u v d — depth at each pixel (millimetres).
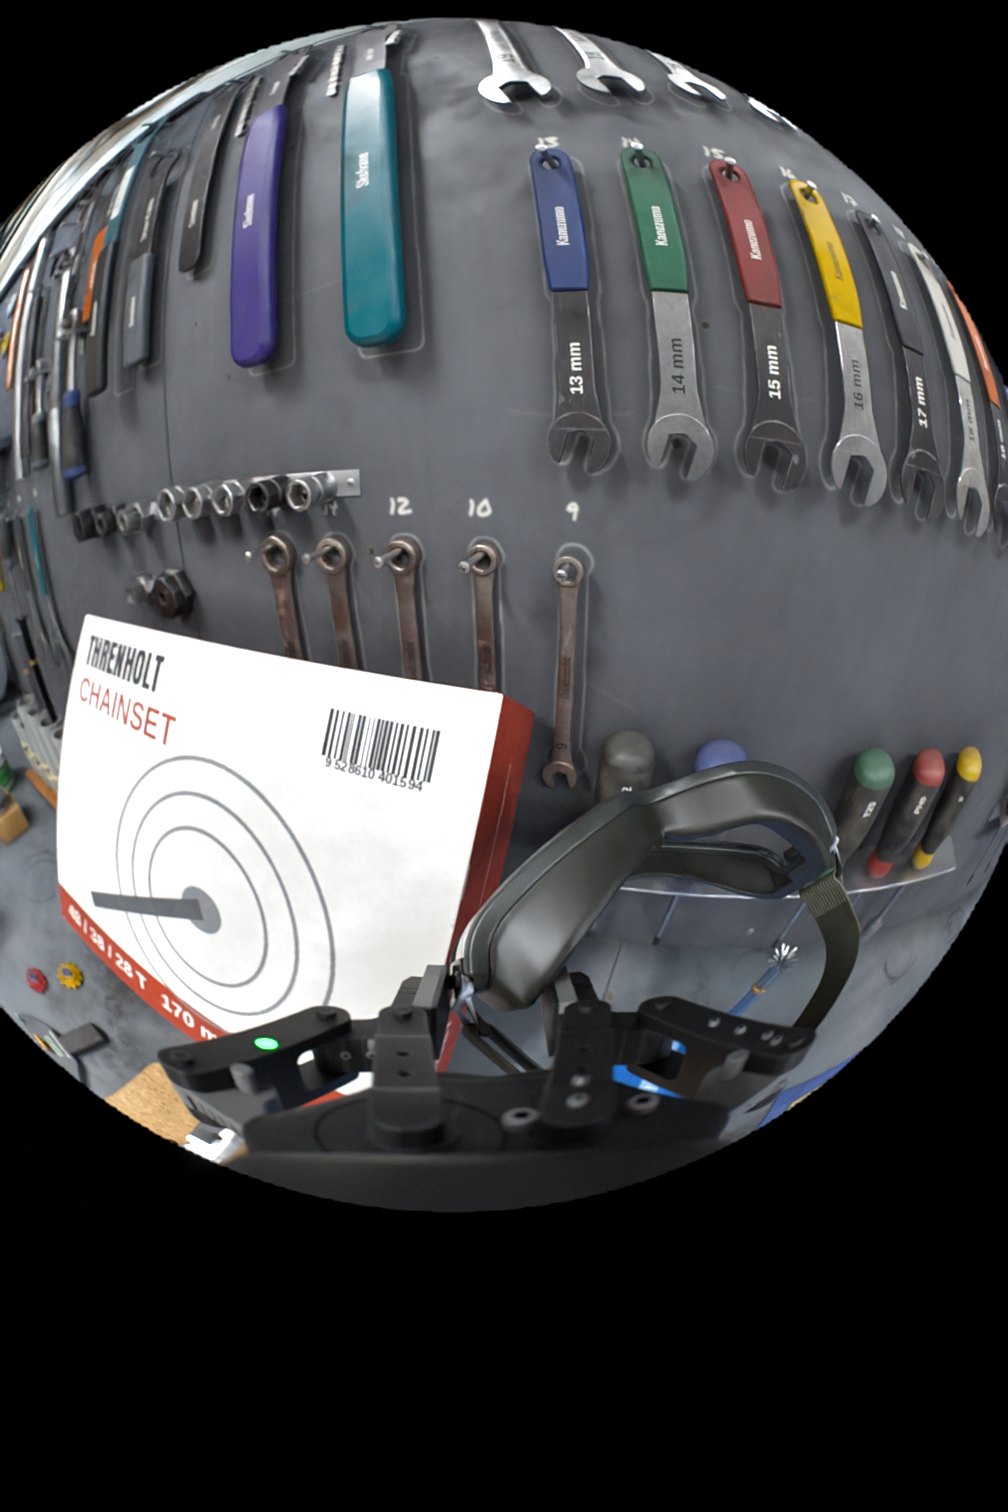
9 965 231
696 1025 73
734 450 223
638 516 256
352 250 229
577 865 133
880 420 176
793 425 193
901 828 200
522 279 230
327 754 270
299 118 212
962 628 180
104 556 463
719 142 137
